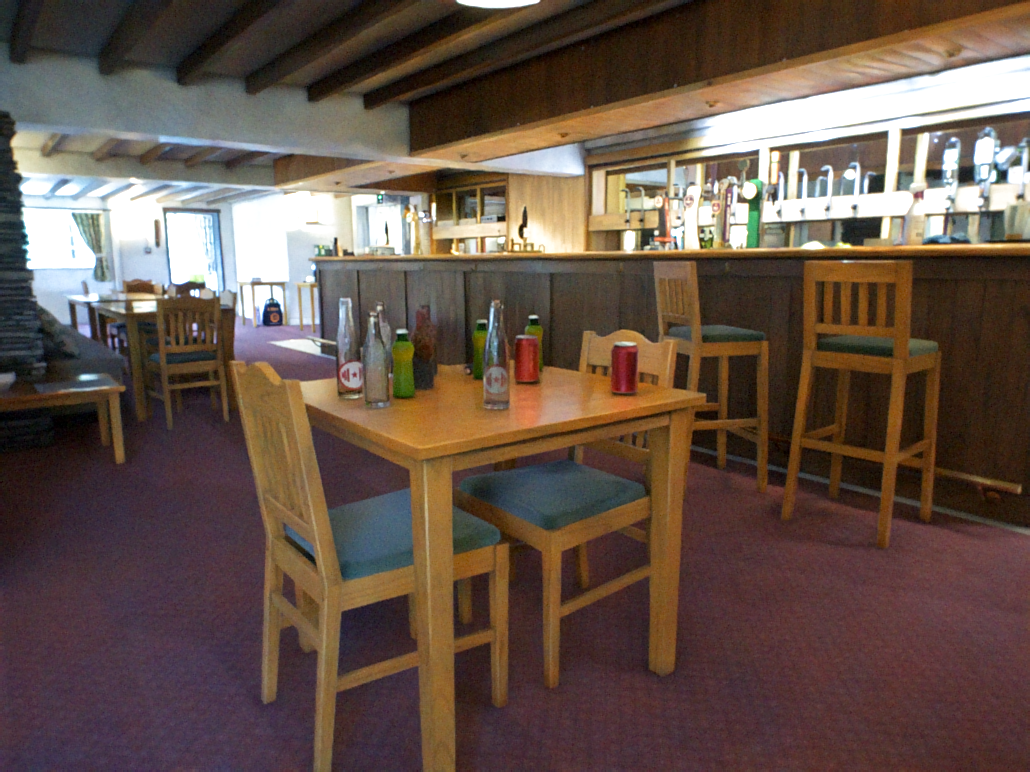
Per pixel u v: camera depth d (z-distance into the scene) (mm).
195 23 3779
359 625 2112
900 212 4659
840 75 3267
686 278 3083
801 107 5067
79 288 12502
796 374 3574
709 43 3426
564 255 4687
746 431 3375
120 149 7335
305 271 12076
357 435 1525
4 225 3922
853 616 2147
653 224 6309
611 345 2123
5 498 3271
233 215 13828
